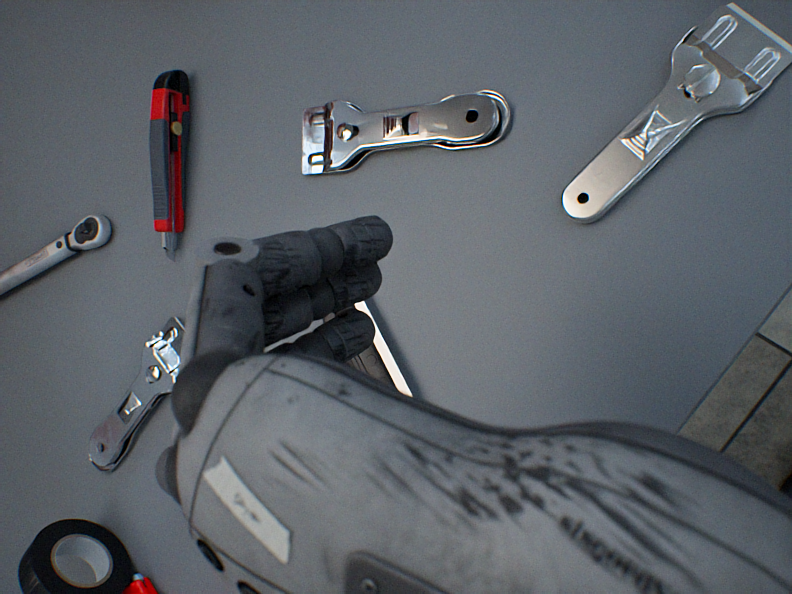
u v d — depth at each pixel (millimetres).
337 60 417
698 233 321
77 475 502
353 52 412
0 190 560
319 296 198
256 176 441
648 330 329
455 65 382
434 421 107
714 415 938
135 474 476
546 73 358
